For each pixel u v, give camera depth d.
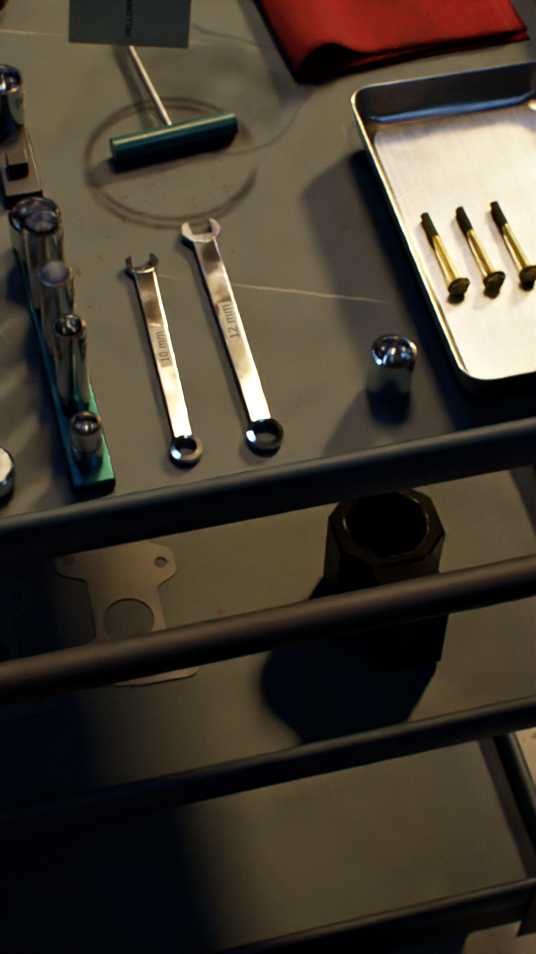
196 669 1.271
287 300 1.038
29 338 1.015
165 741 1.238
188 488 0.920
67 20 1.177
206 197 1.085
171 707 1.254
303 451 0.973
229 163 1.103
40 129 1.116
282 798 1.596
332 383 1.002
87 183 1.089
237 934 1.520
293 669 1.275
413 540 1.305
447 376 1.008
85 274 1.045
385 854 1.568
